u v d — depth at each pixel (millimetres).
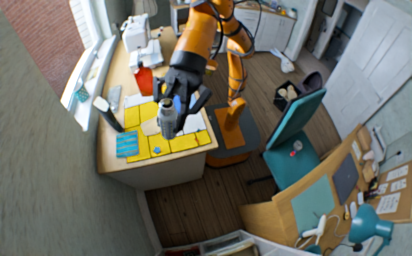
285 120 662
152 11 1327
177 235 961
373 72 686
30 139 162
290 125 696
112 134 627
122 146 594
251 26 1841
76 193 324
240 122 1213
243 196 1174
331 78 1509
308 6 1311
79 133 474
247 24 1808
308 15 1437
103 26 860
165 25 1968
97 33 845
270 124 1574
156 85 305
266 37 2072
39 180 161
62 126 347
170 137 319
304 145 932
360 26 612
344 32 2414
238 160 1242
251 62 2165
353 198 424
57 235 132
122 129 637
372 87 756
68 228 190
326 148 1416
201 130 657
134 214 782
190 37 260
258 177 1266
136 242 583
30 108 170
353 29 1964
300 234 385
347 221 353
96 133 653
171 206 1107
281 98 1546
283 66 2061
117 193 686
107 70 928
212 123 1198
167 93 294
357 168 529
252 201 1146
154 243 792
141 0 1105
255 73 2020
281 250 345
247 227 943
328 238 334
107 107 495
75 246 170
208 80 1879
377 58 558
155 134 632
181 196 1162
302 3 1397
